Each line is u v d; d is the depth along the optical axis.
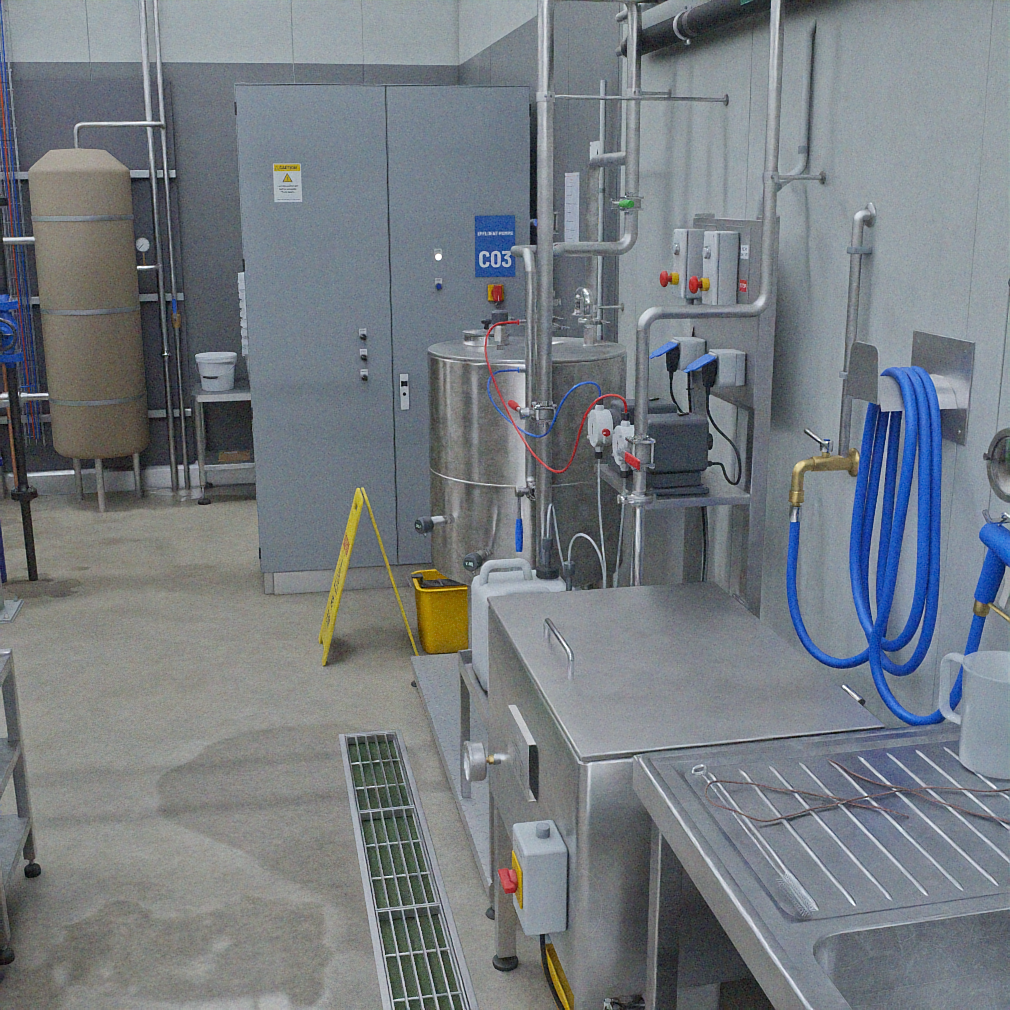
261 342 4.912
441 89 4.803
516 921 2.845
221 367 6.664
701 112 3.227
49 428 6.913
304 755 3.701
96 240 6.193
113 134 6.589
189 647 4.593
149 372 6.947
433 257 4.964
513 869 1.929
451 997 2.576
